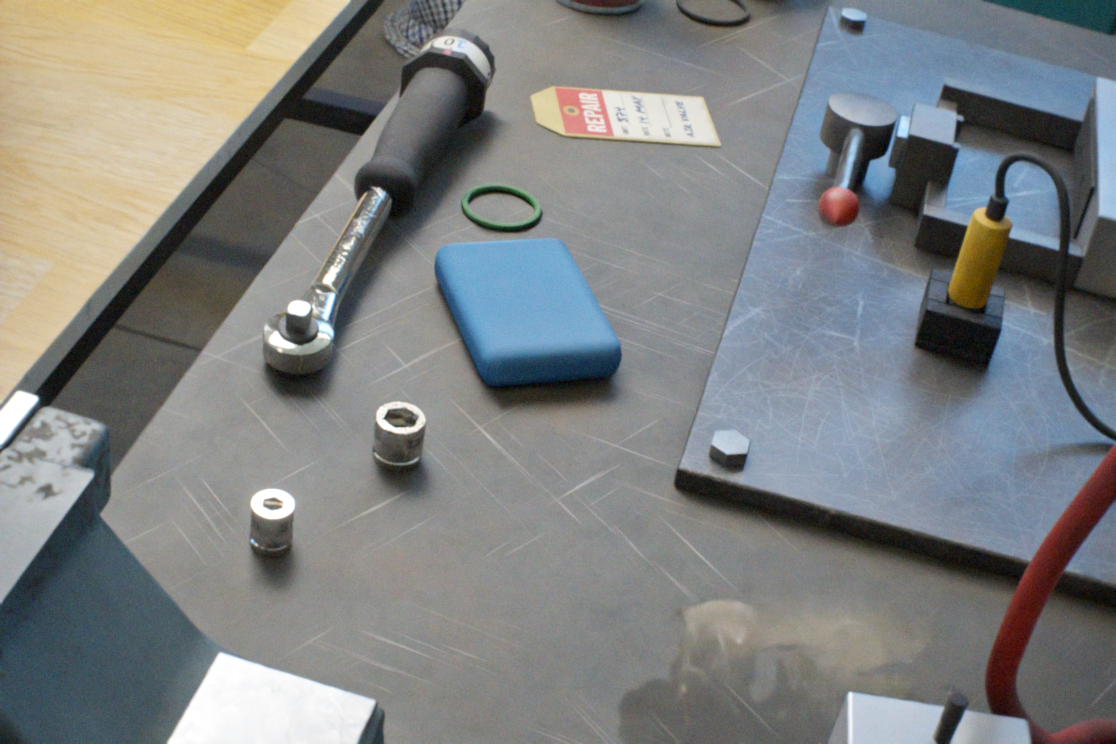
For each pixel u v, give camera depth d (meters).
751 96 1.111
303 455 0.779
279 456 0.776
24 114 1.035
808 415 0.833
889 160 0.998
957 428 0.841
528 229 0.950
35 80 1.069
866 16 1.192
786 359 0.866
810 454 0.809
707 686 0.701
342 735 0.511
